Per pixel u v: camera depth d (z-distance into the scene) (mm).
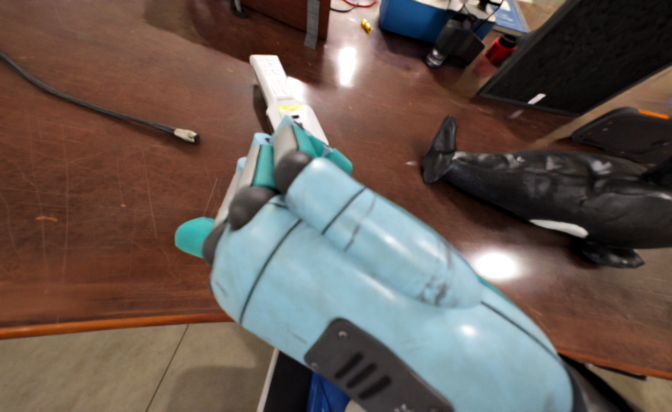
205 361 818
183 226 130
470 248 288
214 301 189
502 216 333
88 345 793
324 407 480
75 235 195
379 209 60
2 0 295
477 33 578
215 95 311
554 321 265
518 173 288
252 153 95
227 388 801
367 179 306
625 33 422
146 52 315
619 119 443
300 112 255
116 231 201
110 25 321
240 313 76
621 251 326
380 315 60
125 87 279
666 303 317
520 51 443
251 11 441
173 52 329
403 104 432
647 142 460
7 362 758
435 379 58
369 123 375
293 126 89
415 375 59
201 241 127
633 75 474
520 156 302
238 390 804
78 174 218
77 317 172
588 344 262
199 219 135
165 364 799
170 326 843
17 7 295
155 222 210
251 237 63
